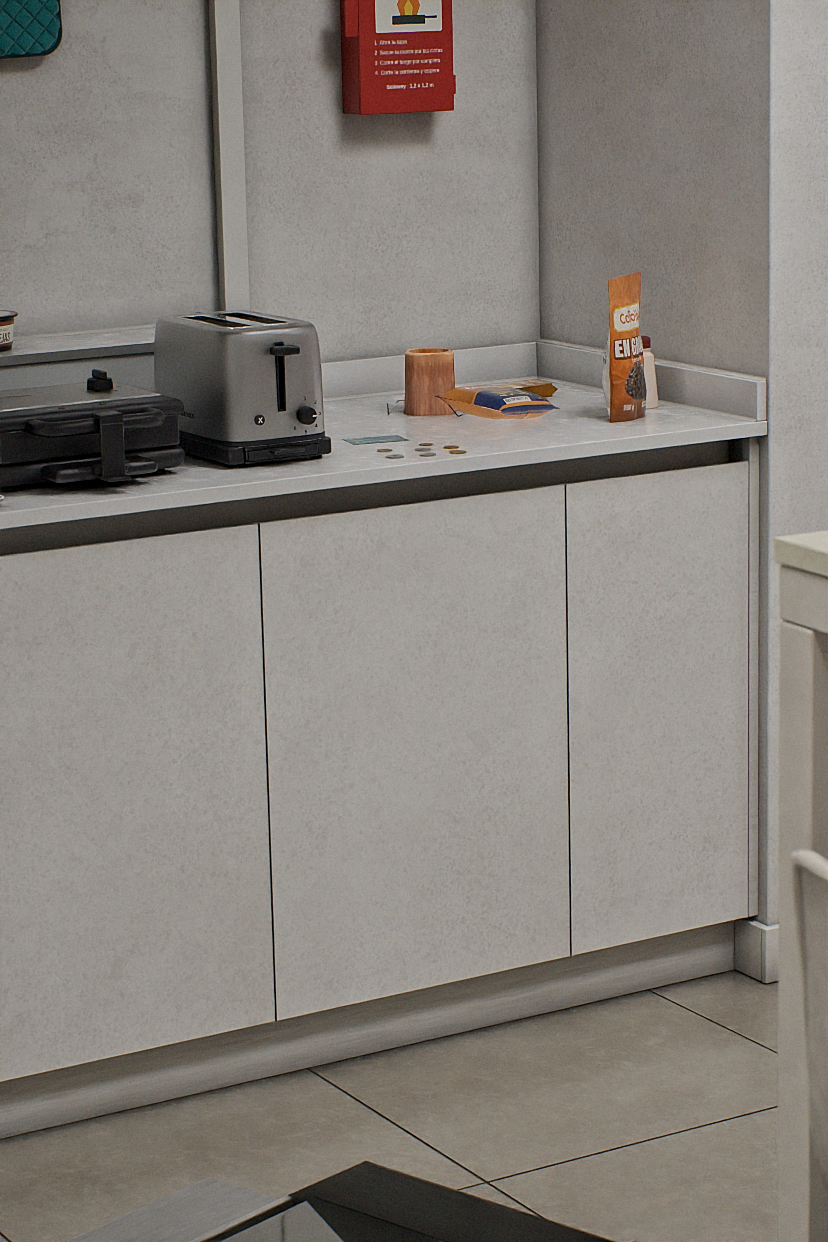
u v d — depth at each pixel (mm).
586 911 4460
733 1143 4003
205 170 4593
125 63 4495
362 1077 4270
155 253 4575
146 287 4578
